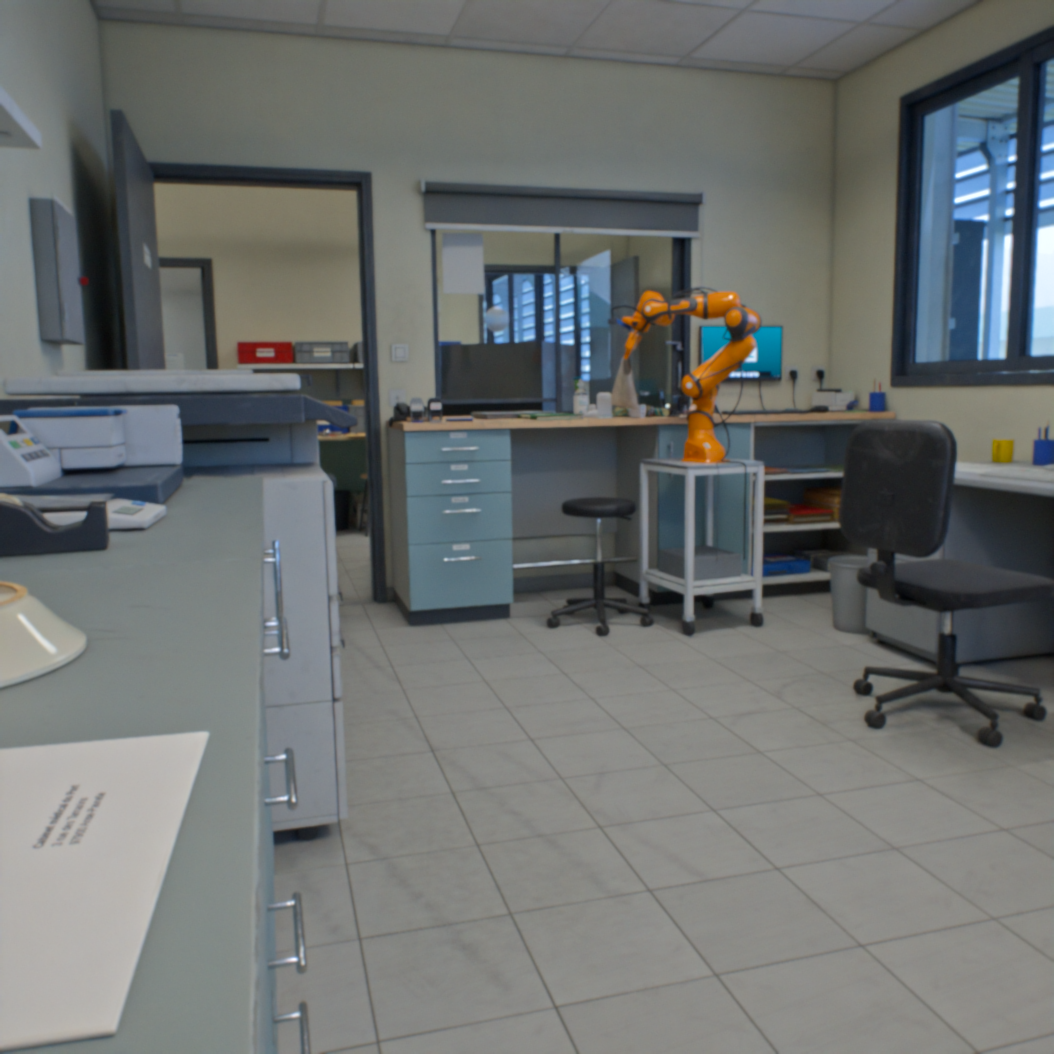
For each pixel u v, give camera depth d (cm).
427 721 299.6
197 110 420.7
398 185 448.6
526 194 461.3
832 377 521.1
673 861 207.7
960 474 333.1
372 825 227.5
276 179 434.6
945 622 294.4
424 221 454.1
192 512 133.3
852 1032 151.2
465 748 276.2
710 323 501.3
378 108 441.6
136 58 411.4
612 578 503.9
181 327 1015.3
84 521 99.7
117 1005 24.6
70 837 34.1
